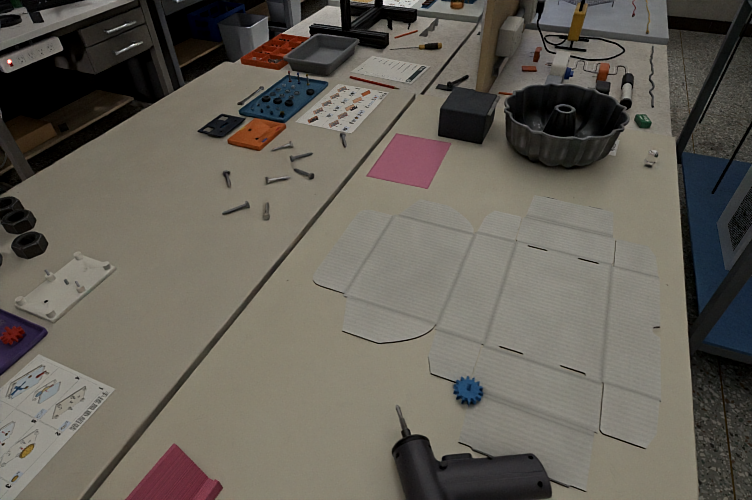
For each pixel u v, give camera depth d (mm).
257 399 647
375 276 811
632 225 906
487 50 1213
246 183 1026
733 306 1468
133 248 877
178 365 689
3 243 892
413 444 551
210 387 662
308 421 623
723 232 1675
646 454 585
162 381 670
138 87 2858
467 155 1097
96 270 824
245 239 891
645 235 884
